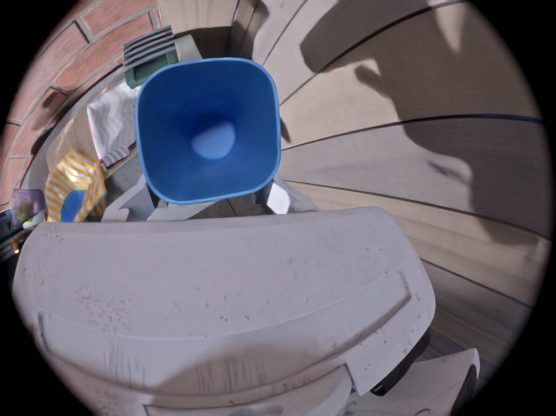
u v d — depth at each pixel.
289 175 0.488
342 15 0.096
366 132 0.184
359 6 0.073
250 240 0.052
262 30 0.204
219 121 0.143
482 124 0.052
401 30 0.065
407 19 0.053
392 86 0.116
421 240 0.172
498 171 0.051
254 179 0.084
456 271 0.120
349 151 0.231
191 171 0.105
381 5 0.056
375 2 0.058
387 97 0.130
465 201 0.096
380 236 0.068
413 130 0.125
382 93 0.132
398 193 0.184
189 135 0.136
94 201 0.164
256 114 0.089
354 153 0.224
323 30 0.129
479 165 0.070
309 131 0.290
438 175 0.120
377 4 0.058
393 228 0.075
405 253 0.064
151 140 0.062
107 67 0.150
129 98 0.190
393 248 0.064
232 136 0.152
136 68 0.109
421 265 0.060
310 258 0.052
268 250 0.051
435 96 0.083
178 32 0.197
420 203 0.157
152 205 0.076
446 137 0.094
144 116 0.053
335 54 0.145
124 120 0.193
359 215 0.075
